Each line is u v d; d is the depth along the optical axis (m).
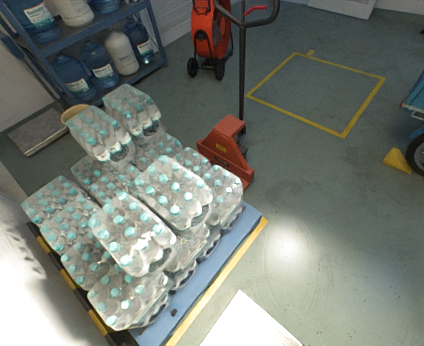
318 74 2.448
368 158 1.775
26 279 0.912
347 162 1.772
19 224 1.290
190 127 2.155
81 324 0.950
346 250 1.403
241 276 1.375
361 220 1.502
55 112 2.358
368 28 2.898
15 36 1.932
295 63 2.606
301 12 3.338
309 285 1.313
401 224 1.463
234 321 0.536
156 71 2.776
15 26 1.608
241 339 0.503
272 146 1.932
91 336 0.936
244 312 0.545
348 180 1.681
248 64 2.680
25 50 2.012
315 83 2.365
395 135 1.880
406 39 2.671
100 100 2.366
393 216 1.497
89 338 0.914
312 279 1.329
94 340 0.929
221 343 0.515
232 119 1.527
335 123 2.018
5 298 0.741
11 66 2.039
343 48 2.693
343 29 2.944
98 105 2.377
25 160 2.107
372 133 1.915
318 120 2.058
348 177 1.695
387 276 1.303
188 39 3.178
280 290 1.312
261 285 1.336
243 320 0.523
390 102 2.105
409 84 2.222
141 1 2.197
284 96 2.290
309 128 2.012
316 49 2.734
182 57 2.911
